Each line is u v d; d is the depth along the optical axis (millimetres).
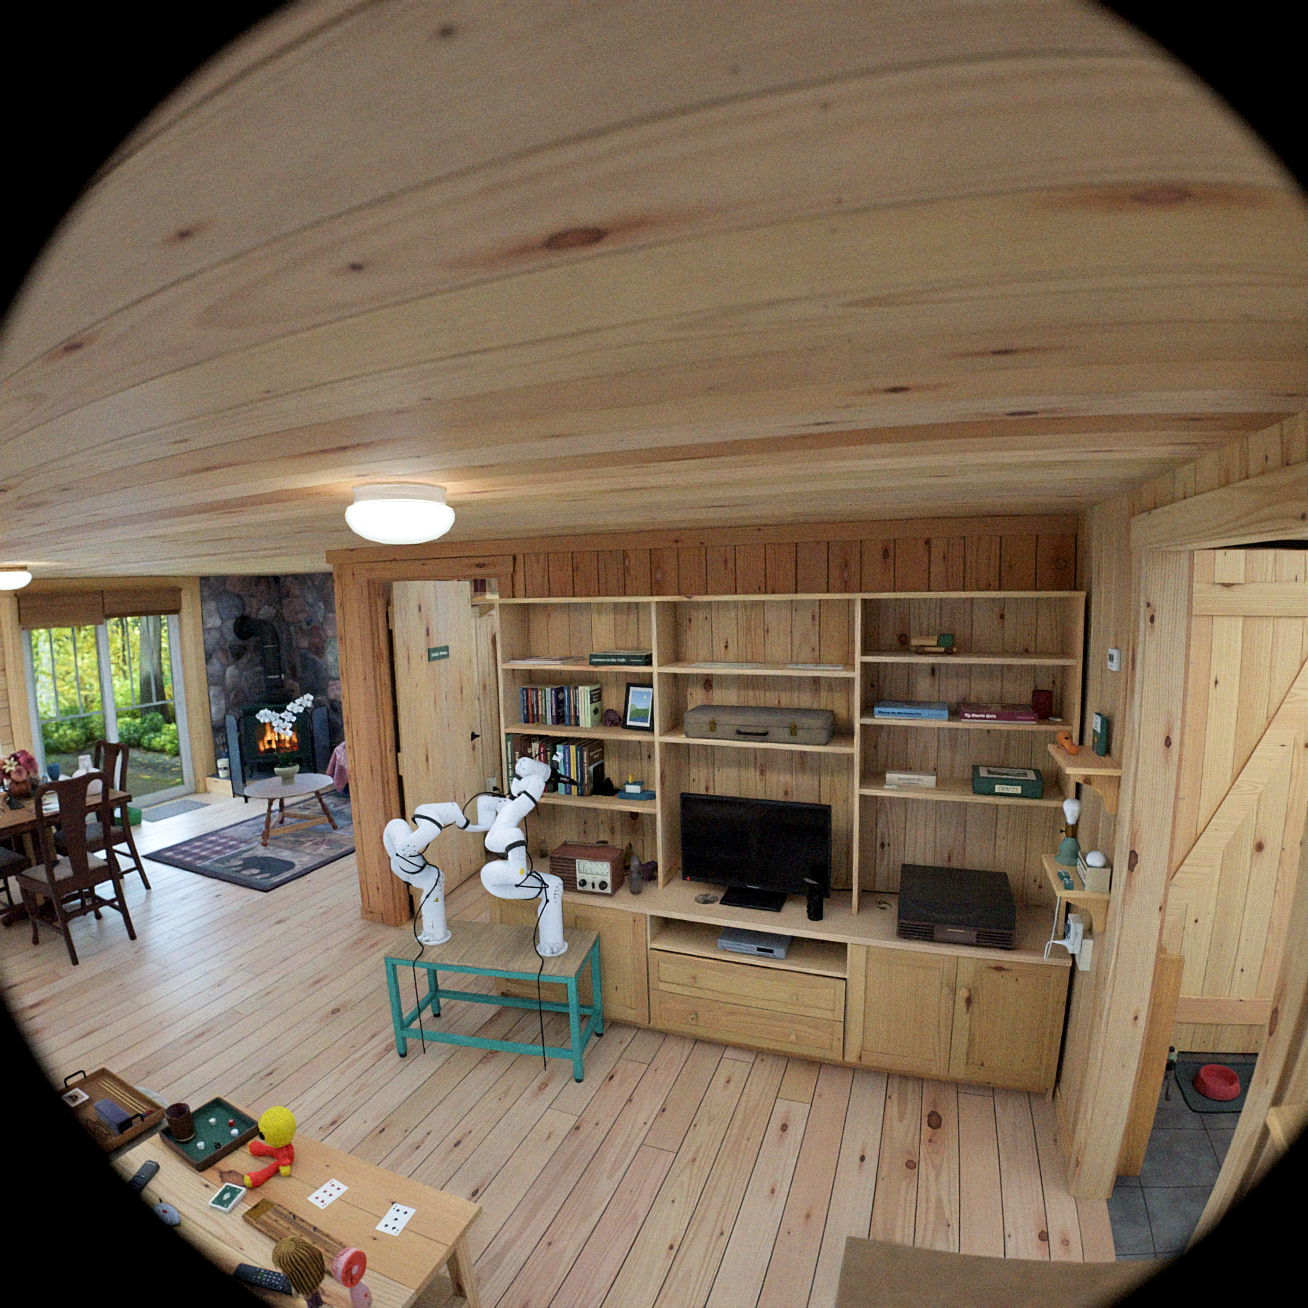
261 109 299
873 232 473
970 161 378
